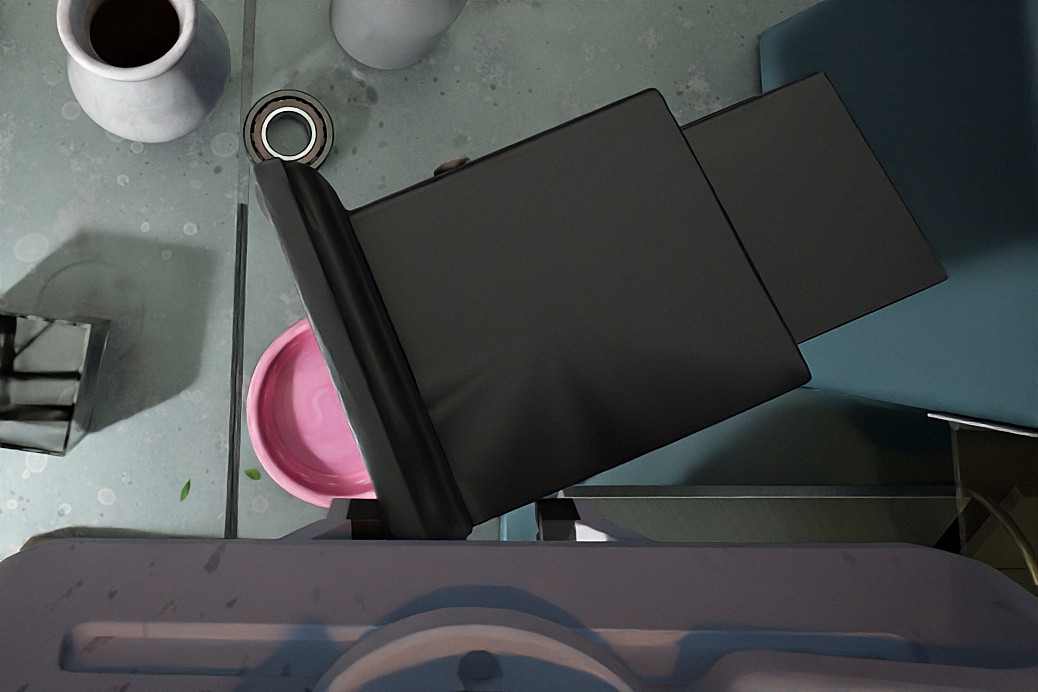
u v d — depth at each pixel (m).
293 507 0.614
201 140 0.649
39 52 0.649
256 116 0.649
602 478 0.624
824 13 0.612
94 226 0.633
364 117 0.663
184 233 0.638
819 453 0.640
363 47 0.628
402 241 0.258
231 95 0.657
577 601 0.169
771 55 0.674
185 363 0.623
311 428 0.615
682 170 0.256
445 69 0.674
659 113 0.261
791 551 0.185
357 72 0.668
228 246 0.639
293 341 0.614
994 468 0.650
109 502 0.604
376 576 0.181
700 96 0.689
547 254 0.253
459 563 0.185
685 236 0.251
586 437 0.240
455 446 0.242
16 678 0.150
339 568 0.185
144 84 0.507
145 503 0.606
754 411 0.641
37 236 0.628
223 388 0.623
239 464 0.616
